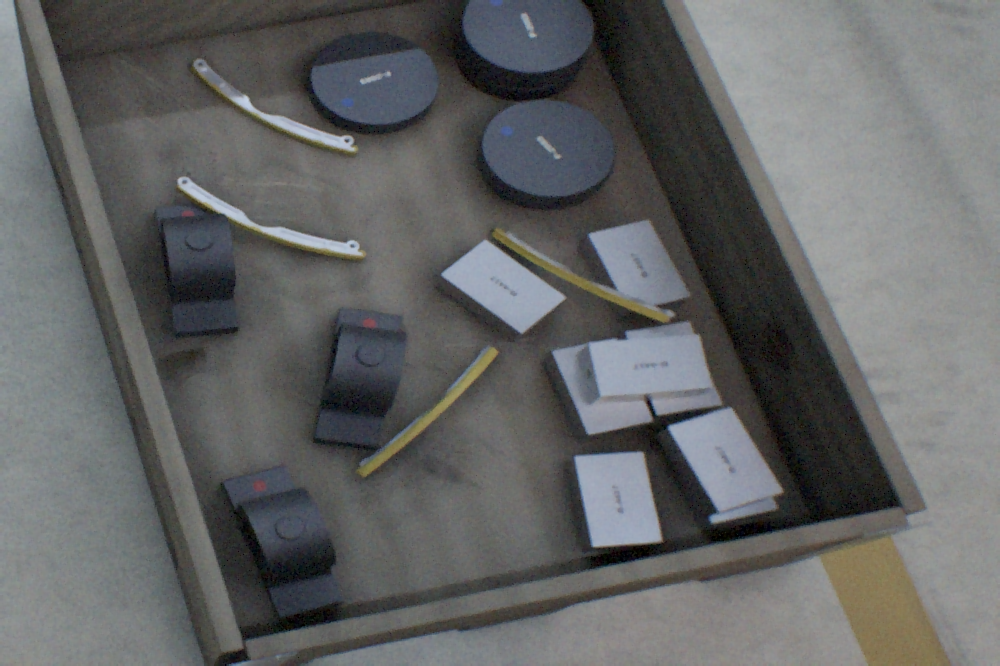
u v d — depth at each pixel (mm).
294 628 1595
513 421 1678
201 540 1430
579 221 1763
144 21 1760
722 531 1642
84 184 1553
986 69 2008
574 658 1732
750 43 2013
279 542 1516
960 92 1995
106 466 1795
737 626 1749
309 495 1543
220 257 1623
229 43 1832
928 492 1809
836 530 1449
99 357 1841
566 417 1681
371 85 1782
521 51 1730
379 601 1607
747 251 1618
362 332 1603
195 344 1700
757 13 2029
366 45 1800
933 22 2031
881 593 1766
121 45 1806
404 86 1782
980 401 1850
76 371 1834
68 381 1830
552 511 1645
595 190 1746
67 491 1784
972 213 1936
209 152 1781
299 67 1823
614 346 1623
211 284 1643
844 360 1508
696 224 1717
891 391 1851
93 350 1844
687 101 1654
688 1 2032
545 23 1743
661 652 1737
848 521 1452
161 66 1819
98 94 1804
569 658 1732
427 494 1648
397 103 1774
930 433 1834
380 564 1620
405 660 1726
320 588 1588
